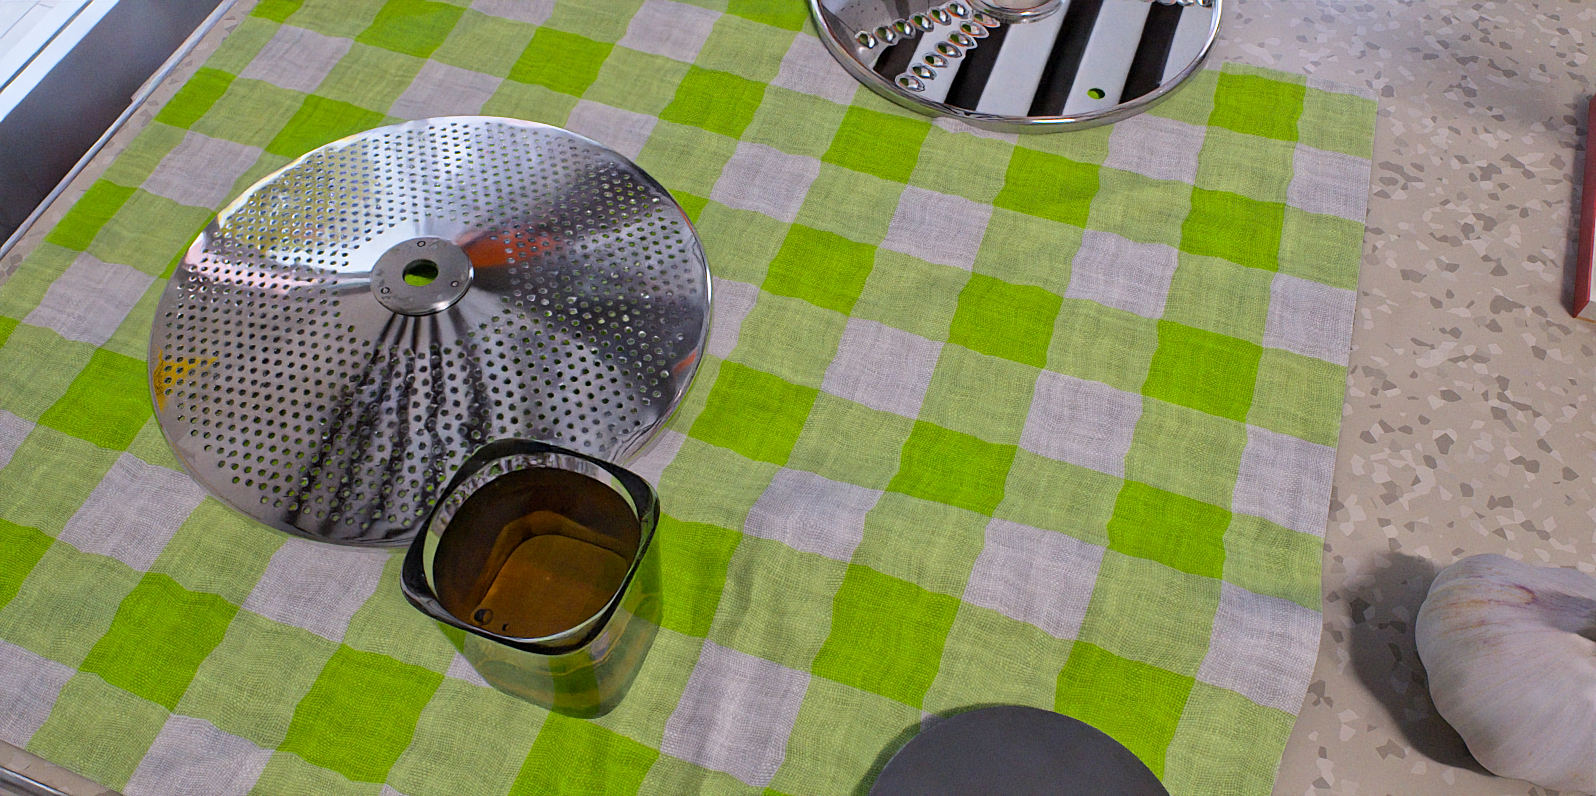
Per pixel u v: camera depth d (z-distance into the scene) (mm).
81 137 1626
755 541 323
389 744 306
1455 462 352
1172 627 310
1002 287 384
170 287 374
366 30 446
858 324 376
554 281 365
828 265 388
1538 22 453
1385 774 304
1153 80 429
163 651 319
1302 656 305
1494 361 371
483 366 349
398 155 399
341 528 330
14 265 389
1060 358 369
